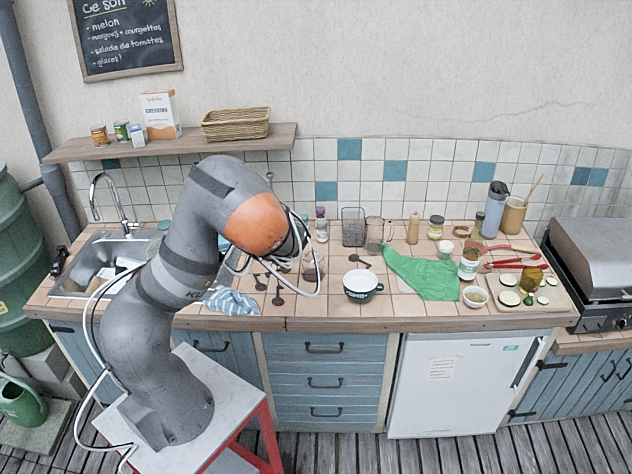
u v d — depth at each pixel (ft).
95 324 4.754
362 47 4.565
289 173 5.534
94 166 5.538
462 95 4.843
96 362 5.278
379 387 5.227
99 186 5.746
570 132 5.003
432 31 4.392
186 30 4.477
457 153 5.233
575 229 4.916
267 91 4.942
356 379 5.129
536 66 4.518
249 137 4.640
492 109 4.920
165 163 5.494
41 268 5.610
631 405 5.674
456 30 4.359
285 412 5.714
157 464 3.138
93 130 4.686
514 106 4.868
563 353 4.648
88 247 5.595
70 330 4.858
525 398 5.392
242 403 3.687
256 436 6.179
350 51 4.601
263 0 4.263
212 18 4.392
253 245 2.348
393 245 5.396
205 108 5.095
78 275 5.298
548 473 5.257
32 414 5.756
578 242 4.673
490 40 4.390
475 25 4.299
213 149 4.616
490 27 4.294
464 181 5.480
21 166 5.643
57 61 4.649
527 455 5.567
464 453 5.741
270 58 4.687
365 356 4.831
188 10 4.327
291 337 4.668
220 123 4.478
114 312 2.702
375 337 4.612
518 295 4.348
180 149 4.625
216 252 2.651
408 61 4.634
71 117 5.159
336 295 4.633
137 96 4.993
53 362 6.010
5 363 5.968
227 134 4.598
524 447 5.690
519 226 5.411
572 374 5.045
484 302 4.225
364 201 5.757
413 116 5.057
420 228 5.712
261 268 5.081
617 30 4.086
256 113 4.950
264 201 2.314
